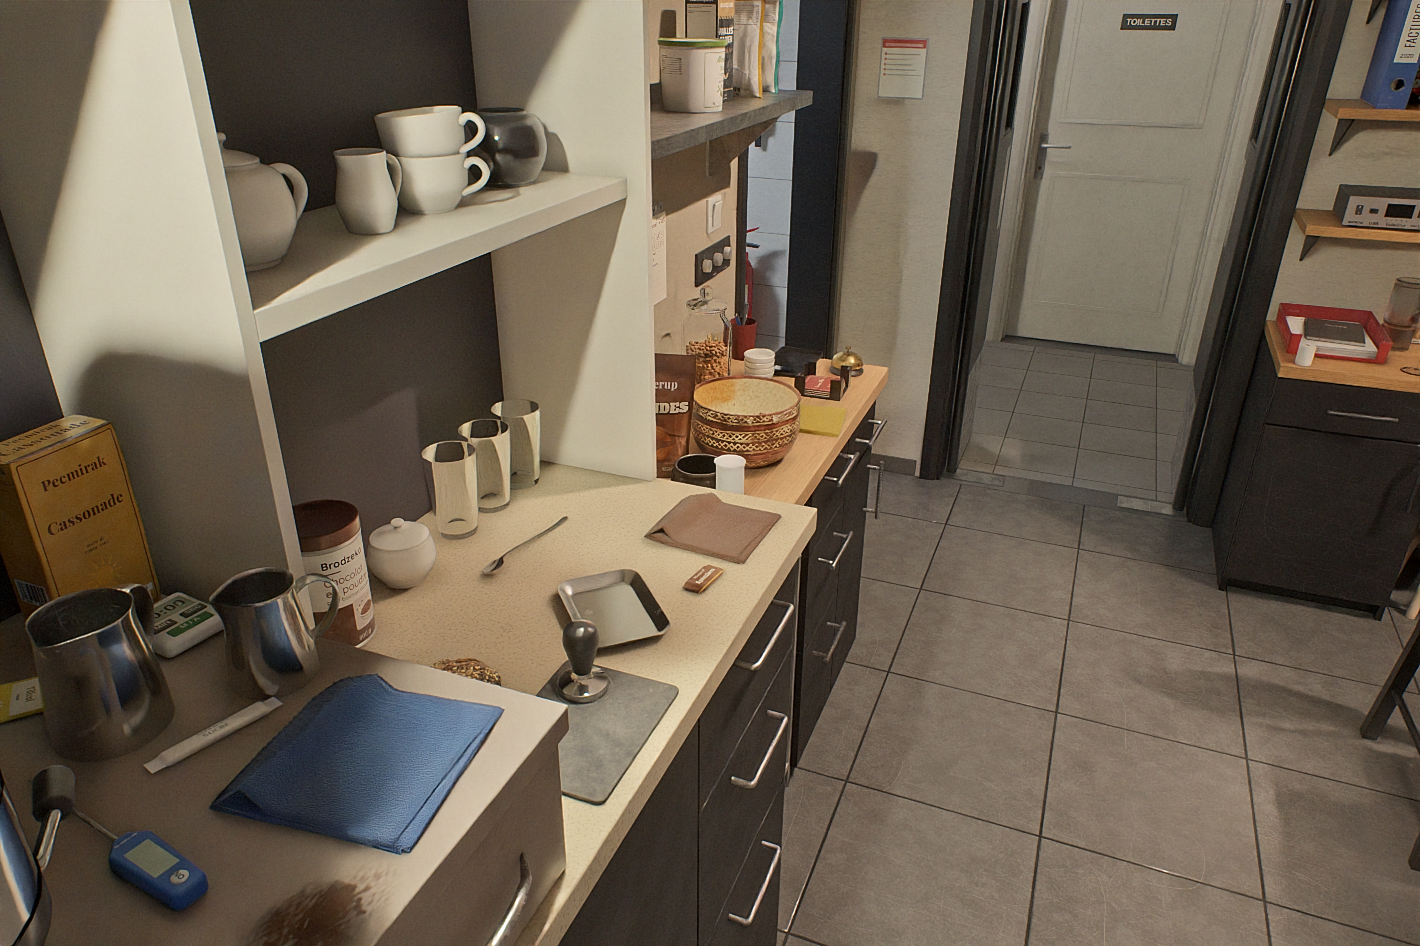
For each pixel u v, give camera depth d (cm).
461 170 120.9
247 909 66.6
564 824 99.0
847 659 293.5
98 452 90.0
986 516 373.0
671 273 229.8
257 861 70.1
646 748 108.8
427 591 136.4
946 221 358.6
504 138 133.0
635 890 115.2
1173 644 302.0
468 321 157.8
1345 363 295.3
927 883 221.2
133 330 89.6
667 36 207.4
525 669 121.1
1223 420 350.0
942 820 237.7
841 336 390.9
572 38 141.0
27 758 79.3
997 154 350.5
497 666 121.6
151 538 100.9
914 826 235.9
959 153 346.3
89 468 89.4
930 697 278.3
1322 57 299.0
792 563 149.6
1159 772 253.1
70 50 79.3
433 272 107.8
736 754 146.6
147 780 77.1
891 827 235.5
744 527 151.1
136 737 79.7
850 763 254.5
